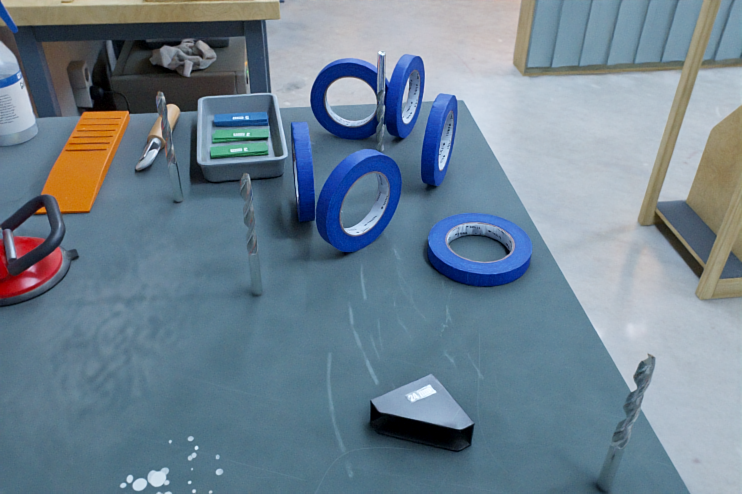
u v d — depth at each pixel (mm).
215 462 579
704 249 2159
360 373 663
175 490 557
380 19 4088
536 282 779
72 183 909
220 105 1082
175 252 811
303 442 597
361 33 3891
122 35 1490
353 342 696
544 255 820
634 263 2226
